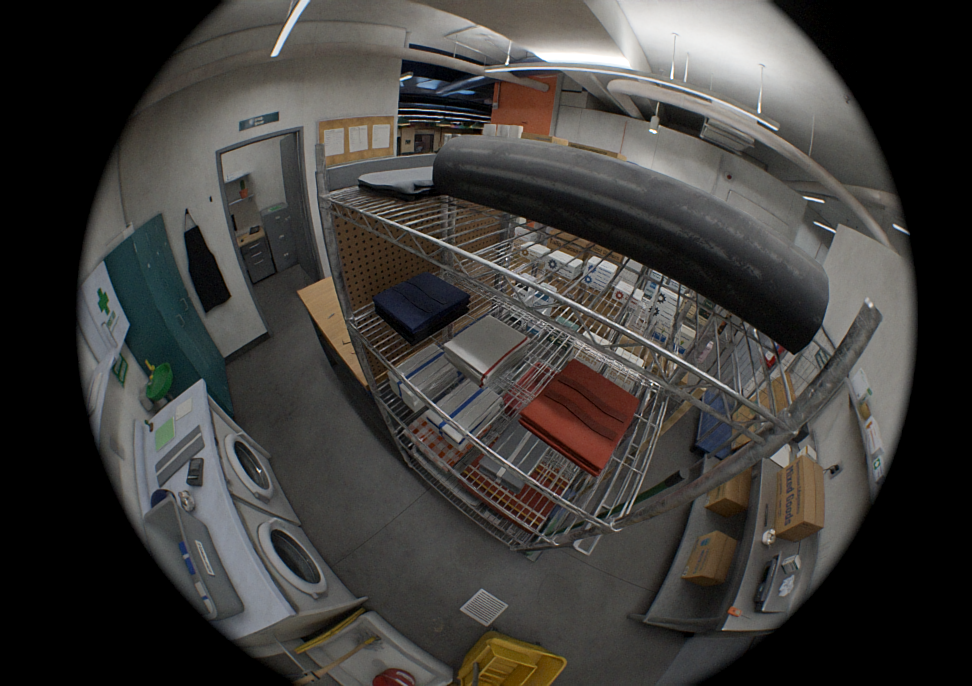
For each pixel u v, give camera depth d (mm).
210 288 1390
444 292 755
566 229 318
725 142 1782
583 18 785
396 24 1329
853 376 453
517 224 376
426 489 1432
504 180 324
